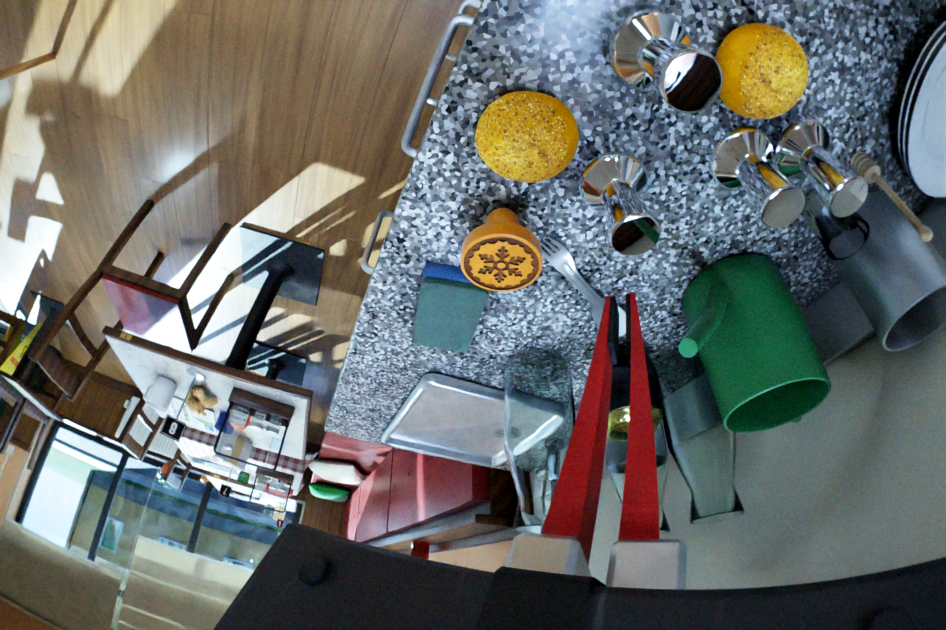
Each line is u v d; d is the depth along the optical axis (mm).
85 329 2335
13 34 644
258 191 1346
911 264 190
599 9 191
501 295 420
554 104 233
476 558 1089
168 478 2325
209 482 3130
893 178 220
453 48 921
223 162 1238
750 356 284
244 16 825
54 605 1729
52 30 698
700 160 266
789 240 309
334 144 1187
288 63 956
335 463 2411
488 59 228
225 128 1126
